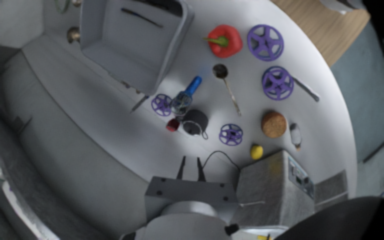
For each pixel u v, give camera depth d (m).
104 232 0.299
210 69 0.377
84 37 0.352
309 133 0.336
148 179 0.466
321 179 0.415
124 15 0.339
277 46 0.245
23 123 0.301
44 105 0.409
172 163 0.540
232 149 0.566
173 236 0.073
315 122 0.301
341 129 0.240
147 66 0.450
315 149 0.353
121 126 0.532
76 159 0.393
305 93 0.274
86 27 0.326
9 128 0.209
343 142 0.251
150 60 0.433
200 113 0.474
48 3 0.336
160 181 0.154
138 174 0.461
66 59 0.567
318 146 0.338
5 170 0.083
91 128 0.469
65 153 0.380
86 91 0.537
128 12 0.317
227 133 0.487
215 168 0.608
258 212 0.336
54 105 0.438
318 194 0.607
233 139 0.480
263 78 0.318
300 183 0.355
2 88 0.252
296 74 0.260
